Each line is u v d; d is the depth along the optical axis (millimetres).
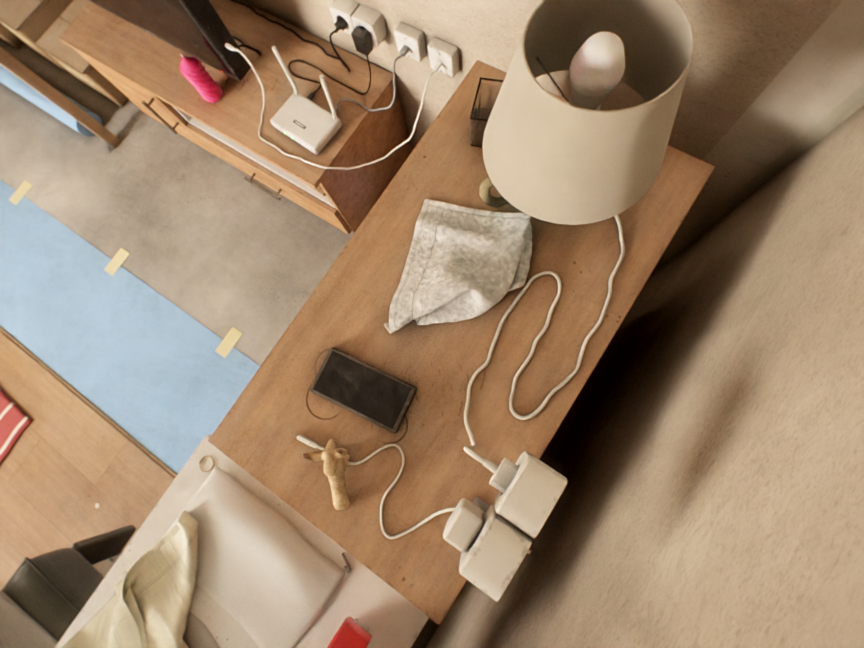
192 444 1597
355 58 1338
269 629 730
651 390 807
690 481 502
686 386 669
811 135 755
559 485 455
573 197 559
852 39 606
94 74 1816
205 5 1101
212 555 768
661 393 751
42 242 1870
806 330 463
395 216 768
